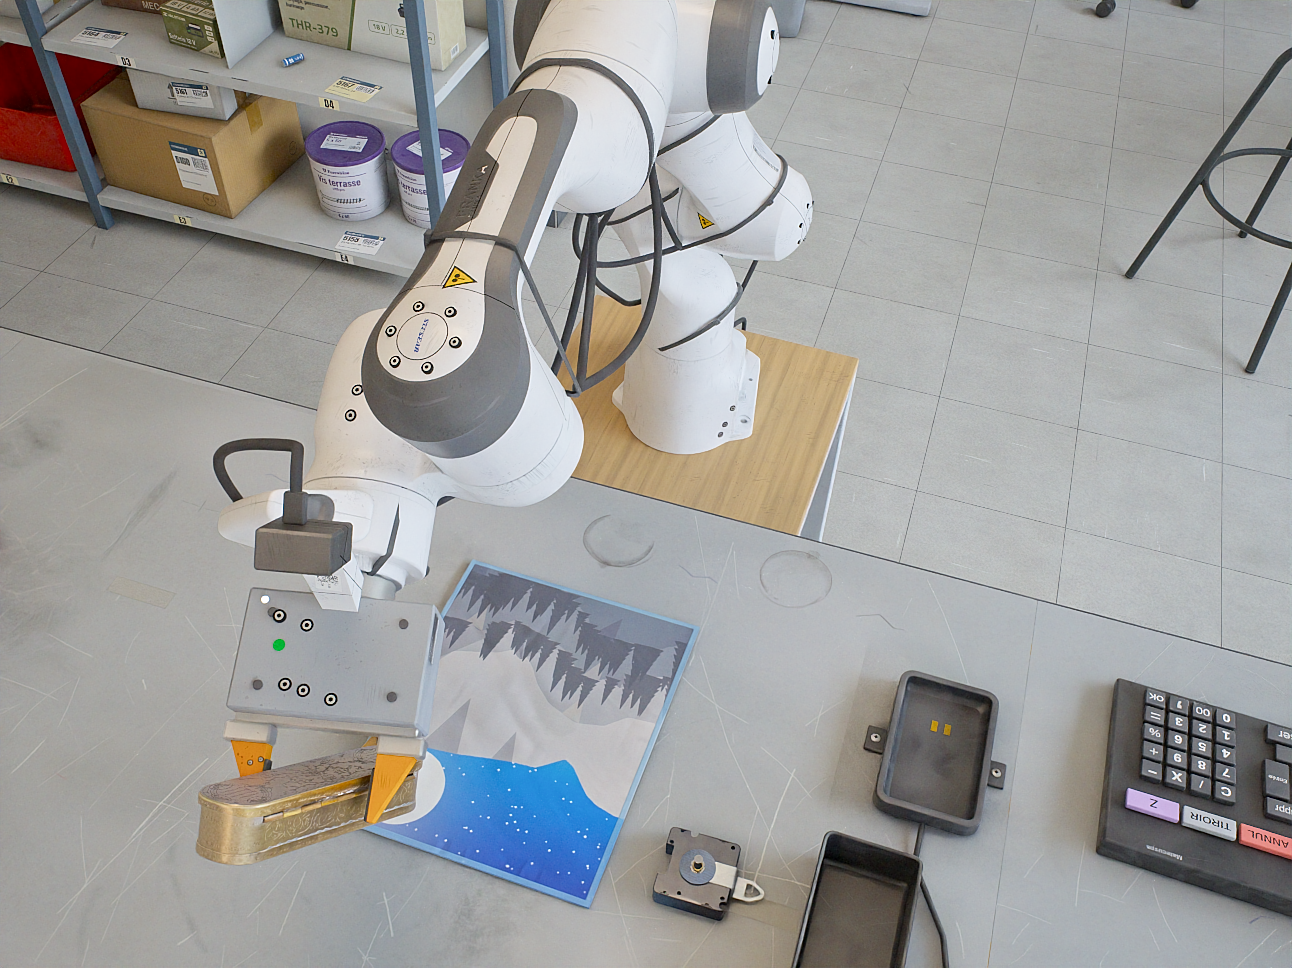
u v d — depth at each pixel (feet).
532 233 2.401
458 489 2.634
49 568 3.635
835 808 3.171
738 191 3.992
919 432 8.482
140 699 3.335
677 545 3.769
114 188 9.644
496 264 2.325
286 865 3.021
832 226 10.140
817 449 4.985
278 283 9.406
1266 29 12.811
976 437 8.465
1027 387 8.837
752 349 5.403
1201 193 10.643
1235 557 7.781
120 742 3.242
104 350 8.817
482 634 3.502
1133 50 12.406
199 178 9.220
